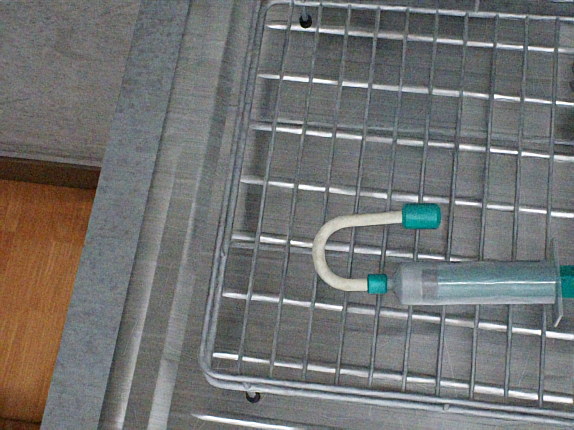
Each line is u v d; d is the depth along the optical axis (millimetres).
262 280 774
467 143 797
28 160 1711
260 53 843
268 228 788
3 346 1694
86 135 1587
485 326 745
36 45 1342
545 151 789
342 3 811
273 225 789
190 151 810
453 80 820
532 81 814
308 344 716
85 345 763
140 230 791
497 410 690
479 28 834
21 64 1399
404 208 728
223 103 827
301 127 813
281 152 810
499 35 831
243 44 847
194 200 795
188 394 748
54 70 1400
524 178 785
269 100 827
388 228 780
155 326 761
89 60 1358
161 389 746
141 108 830
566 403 722
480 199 781
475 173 790
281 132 816
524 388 727
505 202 778
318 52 839
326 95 824
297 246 781
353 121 814
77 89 1444
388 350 747
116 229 794
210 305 705
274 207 794
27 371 1676
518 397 727
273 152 811
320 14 809
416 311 753
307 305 763
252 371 750
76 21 1269
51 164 1704
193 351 759
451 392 732
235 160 744
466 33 792
